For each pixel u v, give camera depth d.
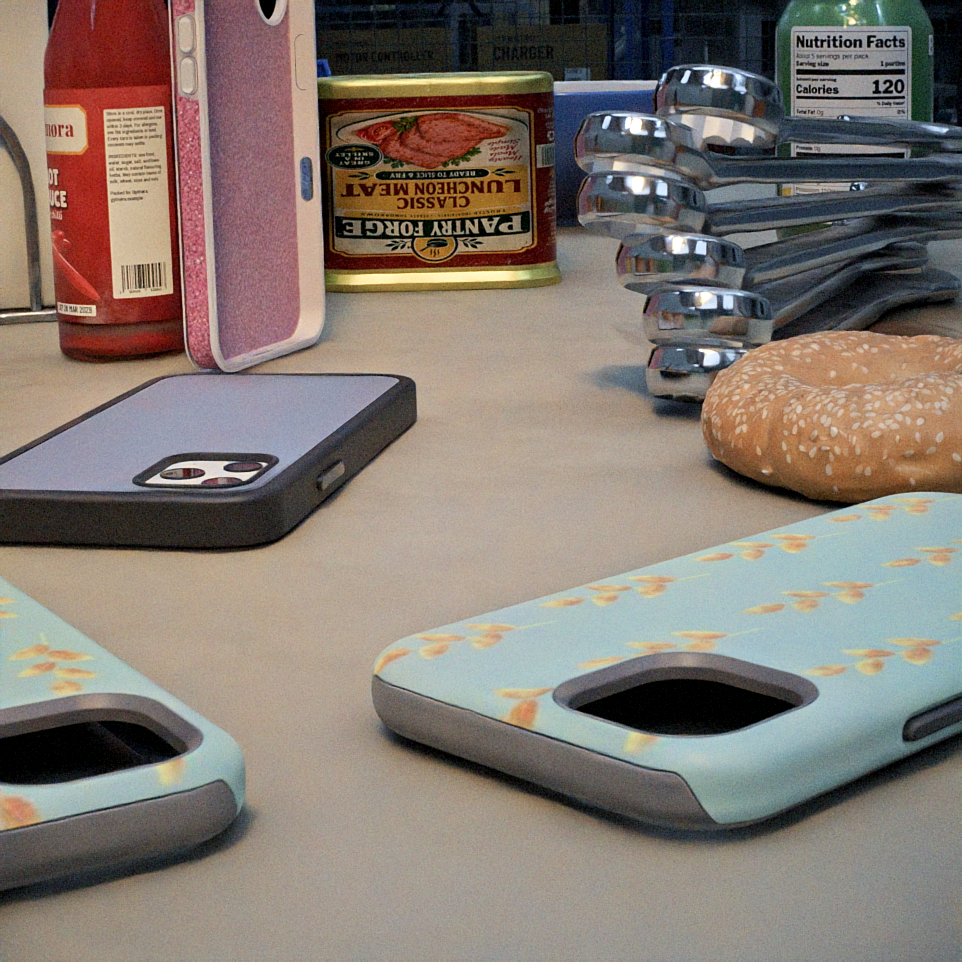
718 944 0.246
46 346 0.707
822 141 0.620
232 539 0.428
